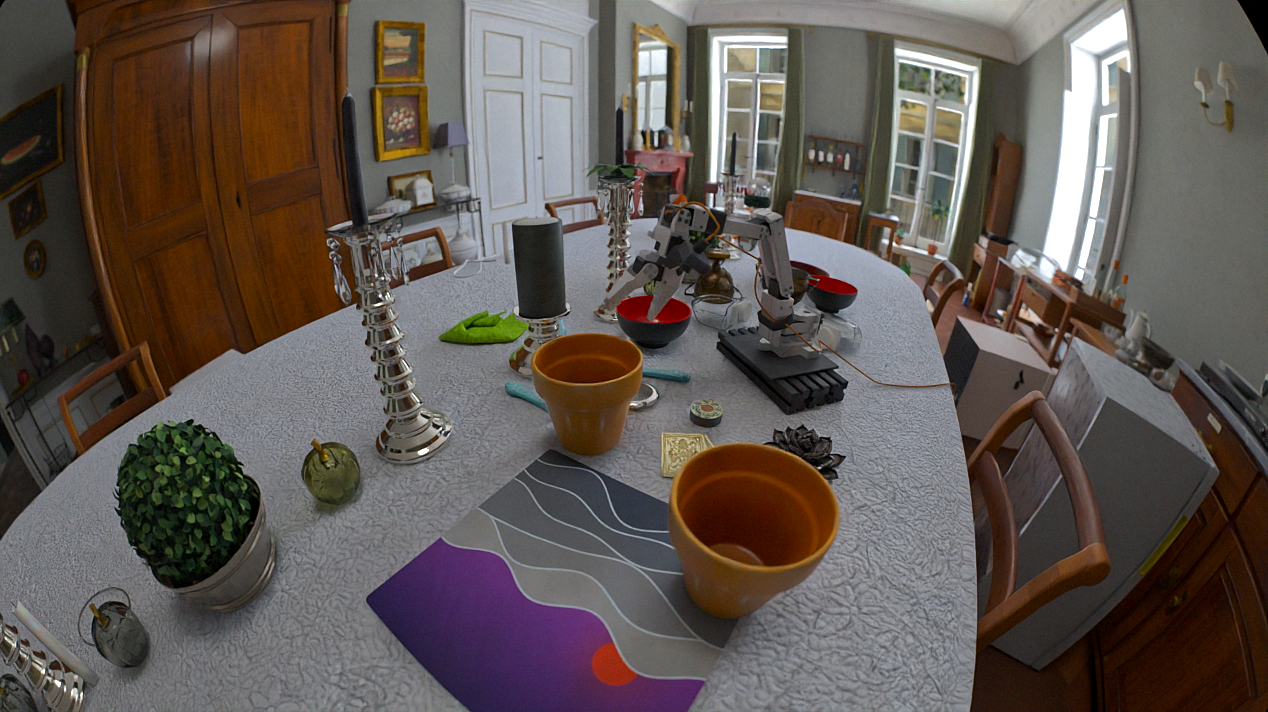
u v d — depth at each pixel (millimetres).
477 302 1059
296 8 1066
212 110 997
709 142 5417
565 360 577
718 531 400
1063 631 549
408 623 320
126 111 589
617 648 318
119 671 133
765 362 682
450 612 338
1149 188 778
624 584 378
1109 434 450
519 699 271
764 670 293
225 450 300
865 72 3809
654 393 659
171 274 1134
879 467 512
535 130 3580
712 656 308
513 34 2857
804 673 285
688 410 642
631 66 4012
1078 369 642
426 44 2278
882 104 3840
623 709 268
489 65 2836
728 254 999
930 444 546
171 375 1238
